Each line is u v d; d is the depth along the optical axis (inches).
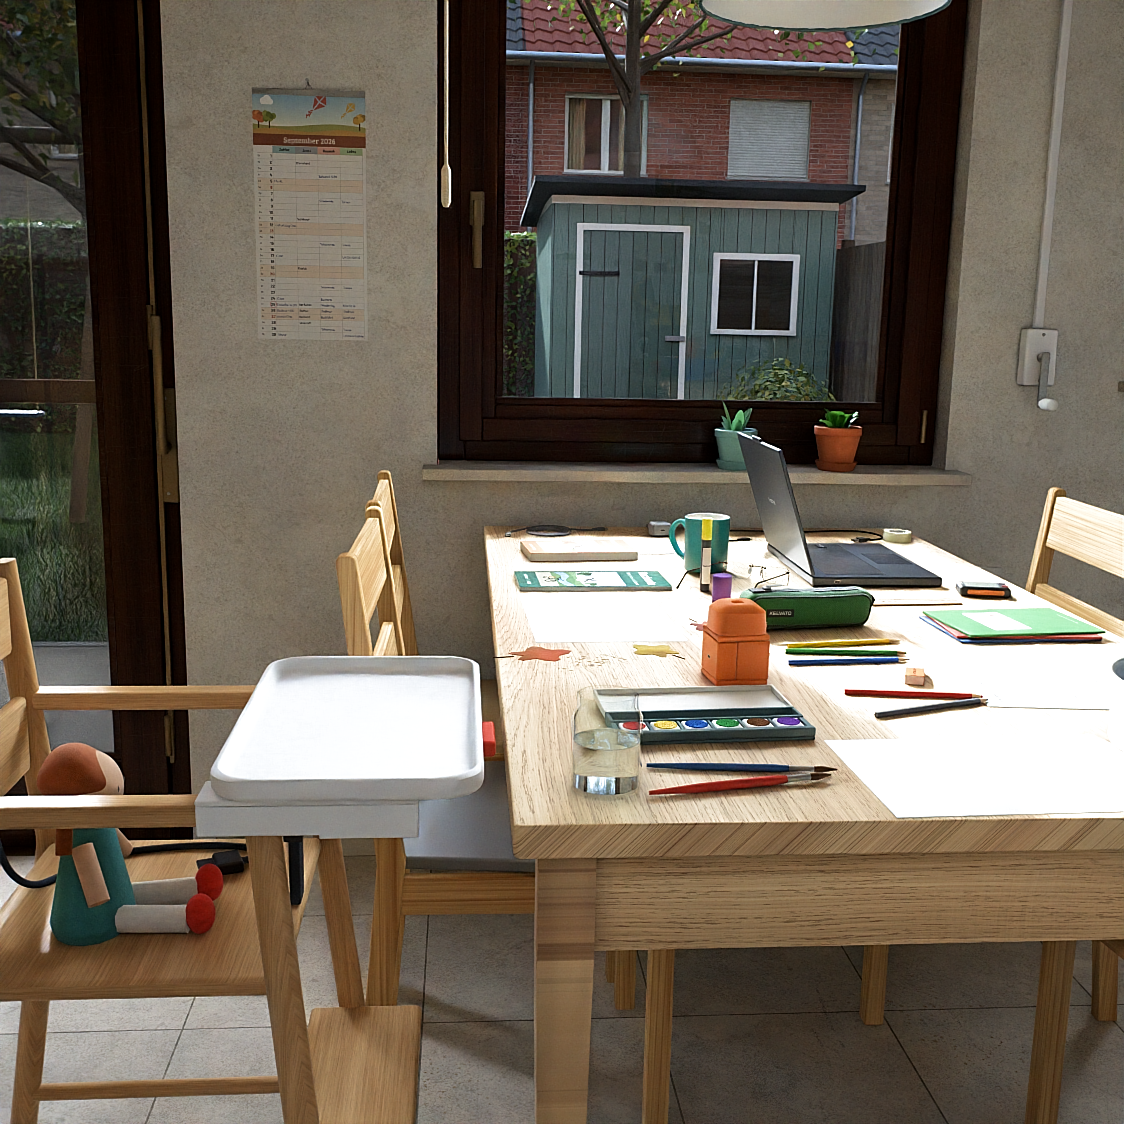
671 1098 77.03
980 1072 80.37
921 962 94.02
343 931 62.07
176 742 109.92
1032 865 46.99
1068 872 47.17
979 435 107.65
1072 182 104.09
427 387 103.02
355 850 110.04
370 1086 56.82
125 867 51.76
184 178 98.32
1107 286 106.04
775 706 56.25
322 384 102.28
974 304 105.41
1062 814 45.38
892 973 92.35
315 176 98.91
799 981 90.96
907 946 96.39
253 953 49.32
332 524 104.57
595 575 84.08
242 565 104.62
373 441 103.51
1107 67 102.50
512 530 101.47
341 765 47.70
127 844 53.33
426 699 56.04
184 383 101.36
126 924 50.16
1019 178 103.67
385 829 45.46
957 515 108.88
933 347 108.62
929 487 108.19
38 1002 61.39
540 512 105.82
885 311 107.86
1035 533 109.79
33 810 44.53
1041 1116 72.33
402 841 67.28
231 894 54.24
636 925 46.14
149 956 48.92
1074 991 90.39
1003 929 47.41
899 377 108.42
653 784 47.45
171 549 106.61
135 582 106.43
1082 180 104.13
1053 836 45.08
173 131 97.59
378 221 100.15
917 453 110.34
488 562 89.16
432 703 55.49
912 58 103.67
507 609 75.02
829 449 104.60
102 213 100.47
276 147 98.25
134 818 44.83
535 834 43.43
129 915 50.23
